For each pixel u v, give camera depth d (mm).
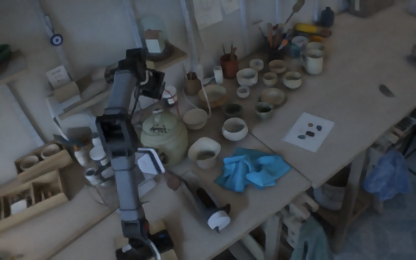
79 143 1454
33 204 1205
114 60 1403
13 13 1071
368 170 1548
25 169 1298
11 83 1194
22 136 1330
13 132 1297
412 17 1946
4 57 1028
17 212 1195
